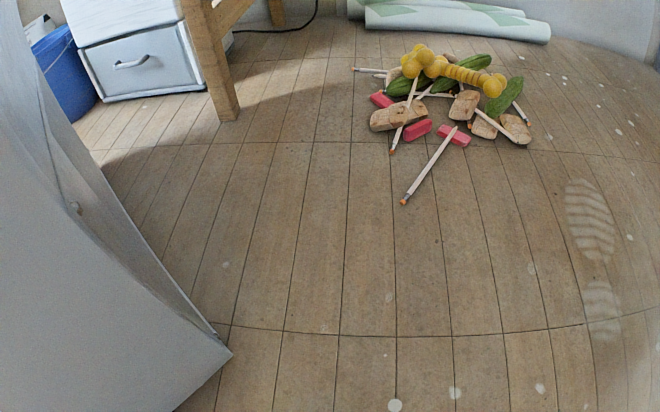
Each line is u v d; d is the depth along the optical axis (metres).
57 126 0.235
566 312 0.307
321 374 0.297
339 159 0.487
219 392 0.286
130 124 0.605
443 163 0.469
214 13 0.454
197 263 0.387
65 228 0.112
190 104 0.625
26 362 0.108
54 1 0.775
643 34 0.680
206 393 0.285
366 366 0.299
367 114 0.555
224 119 0.566
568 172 0.443
